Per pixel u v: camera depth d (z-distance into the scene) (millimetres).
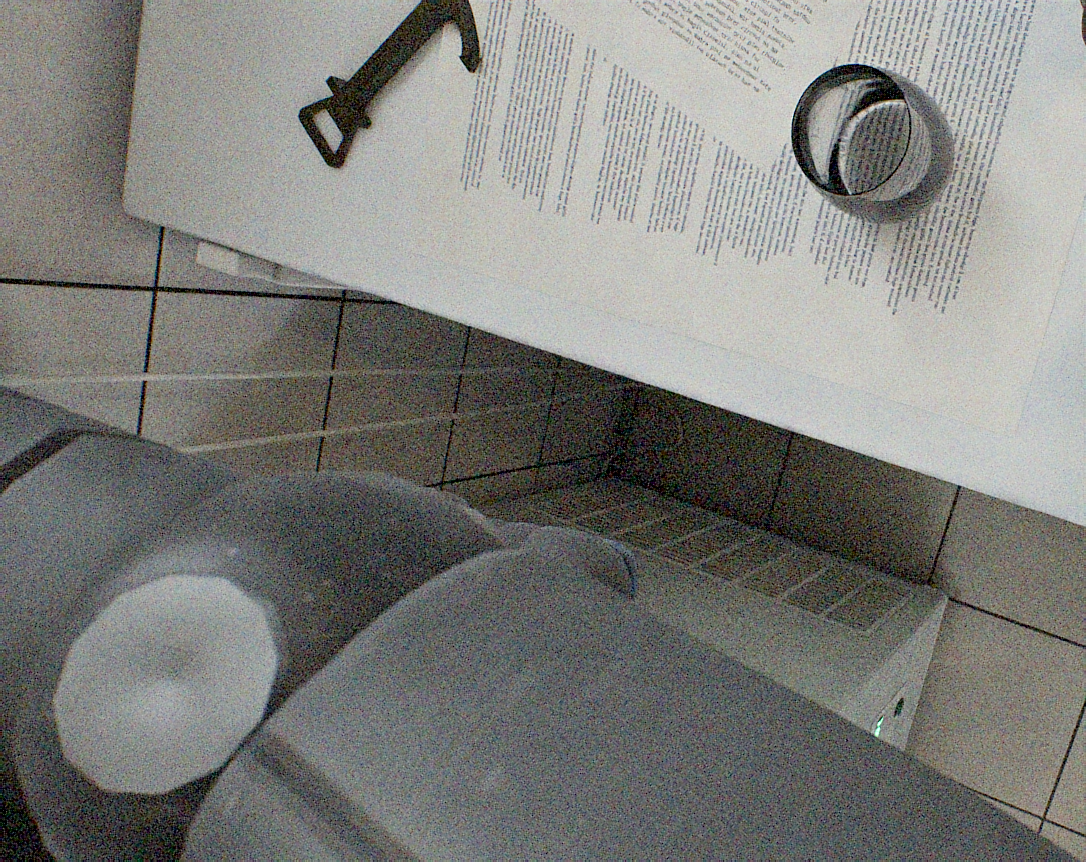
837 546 1561
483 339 1271
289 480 63
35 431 63
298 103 714
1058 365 574
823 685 1039
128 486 61
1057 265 568
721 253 629
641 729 53
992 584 1493
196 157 748
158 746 52
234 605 54
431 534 63
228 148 738
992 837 56
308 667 54
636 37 629
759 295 624
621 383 1622
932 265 589
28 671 55
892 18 580
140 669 53
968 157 576
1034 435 583
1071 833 1499
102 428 67
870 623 1251
